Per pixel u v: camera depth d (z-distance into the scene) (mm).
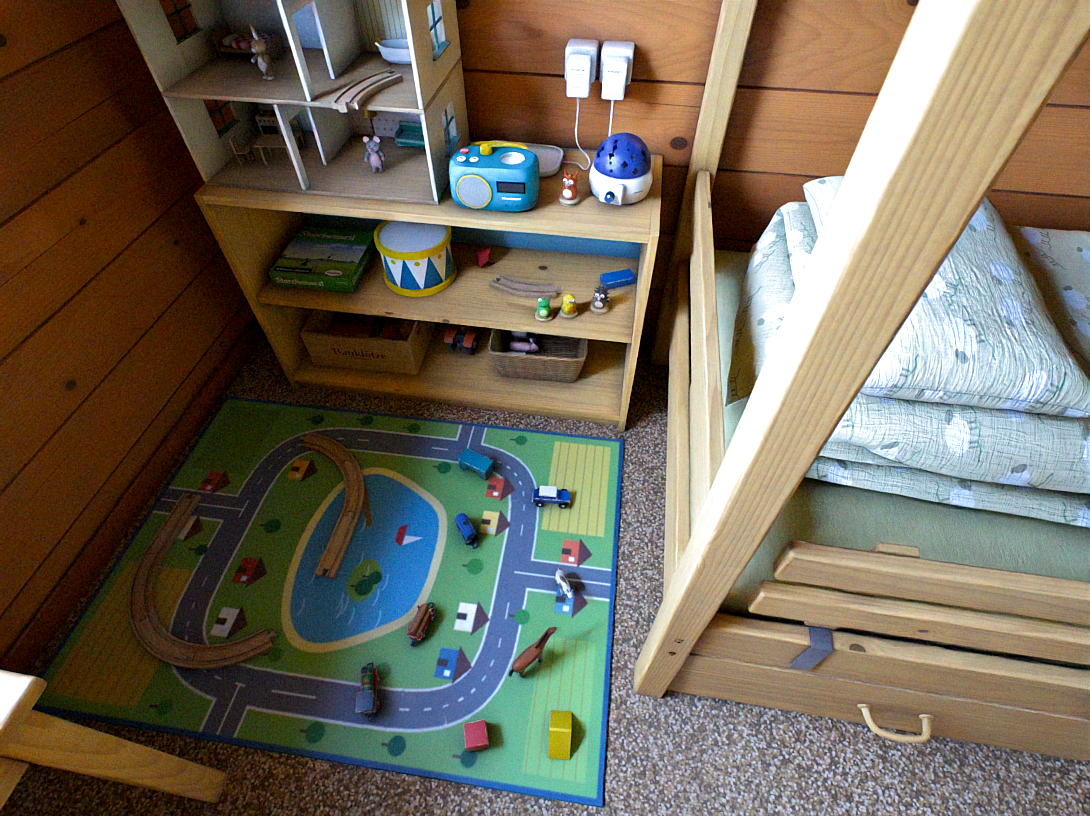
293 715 1063
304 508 1349
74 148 1091
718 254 1300
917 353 729
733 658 887
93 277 1166
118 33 1153
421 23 921
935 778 1001
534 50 1142
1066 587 595
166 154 1308
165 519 1331
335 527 1303
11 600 1076
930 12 256
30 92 1000
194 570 1249
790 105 1144
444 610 1190
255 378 1632
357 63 1113
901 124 271
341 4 1054
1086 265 979
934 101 255
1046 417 763
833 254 337
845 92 1113
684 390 1103
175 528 1306
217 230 1201
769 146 1210
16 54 970
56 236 1077
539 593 1214
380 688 1093
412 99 1002
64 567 1178
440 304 1334
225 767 1015
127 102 1192
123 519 1298
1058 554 818
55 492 1138
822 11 1019
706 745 1035
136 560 1264
